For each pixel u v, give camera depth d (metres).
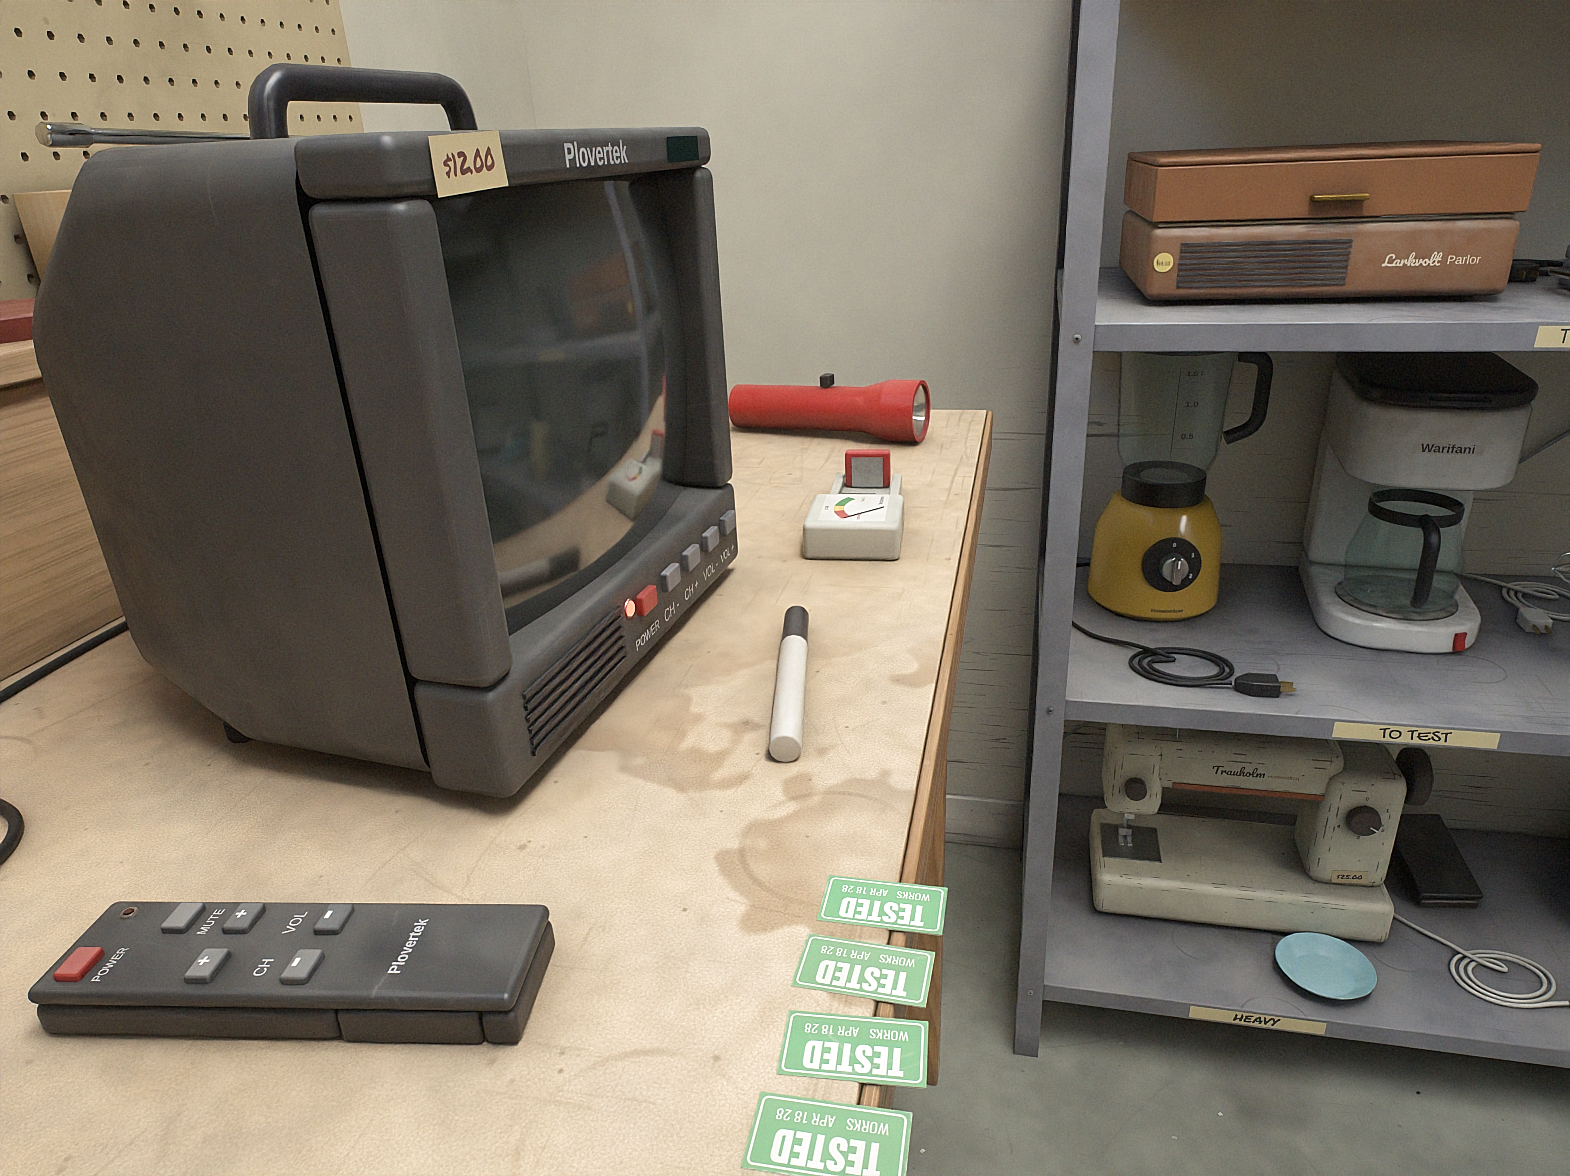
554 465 0.451
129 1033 0.332
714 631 0.591
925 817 0.427
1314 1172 1.229
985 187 1.384
